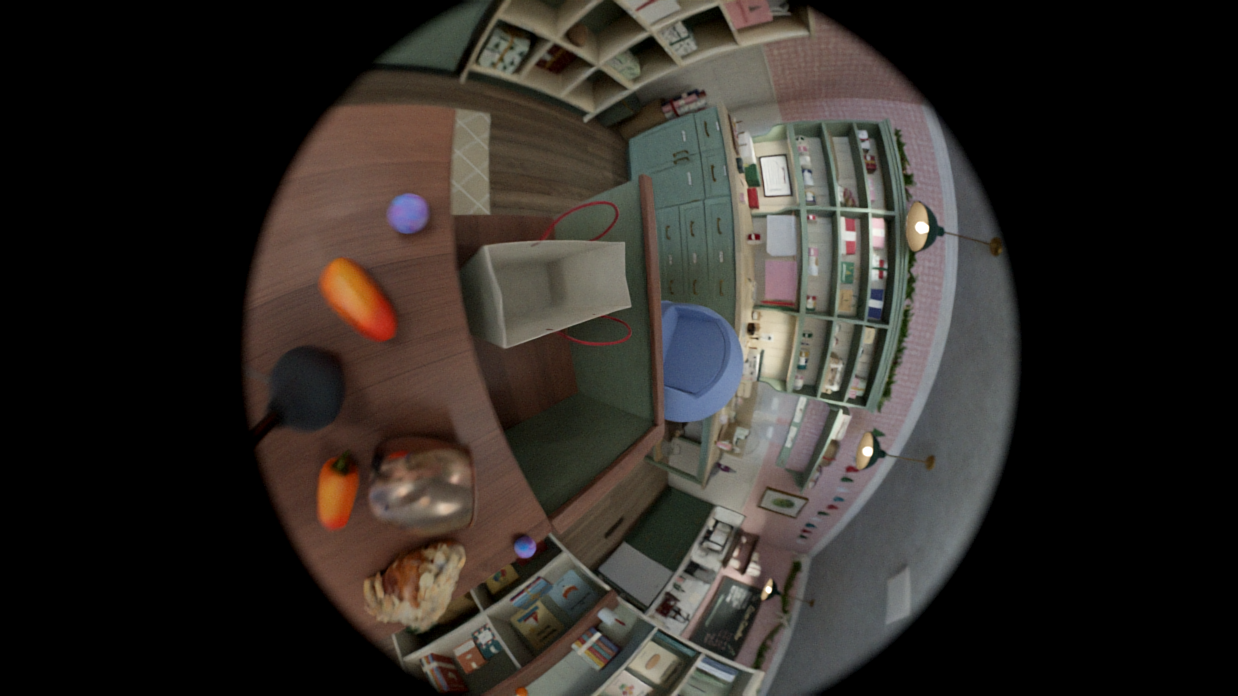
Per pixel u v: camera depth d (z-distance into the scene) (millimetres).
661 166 1263
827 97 617
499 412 525
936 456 554
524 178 921
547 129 906
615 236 449
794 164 990
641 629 664
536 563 1065
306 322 62
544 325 362
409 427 149
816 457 1529
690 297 1511
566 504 328
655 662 449
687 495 3038
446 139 117
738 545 2448
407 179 106
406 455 109
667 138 1146
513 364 545
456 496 123
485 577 203
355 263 84
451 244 162
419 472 108
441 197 139
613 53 495
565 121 969
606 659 447
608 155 1322
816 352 1501
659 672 394
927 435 717
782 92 764
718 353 651
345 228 75
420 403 159
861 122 503
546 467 422
